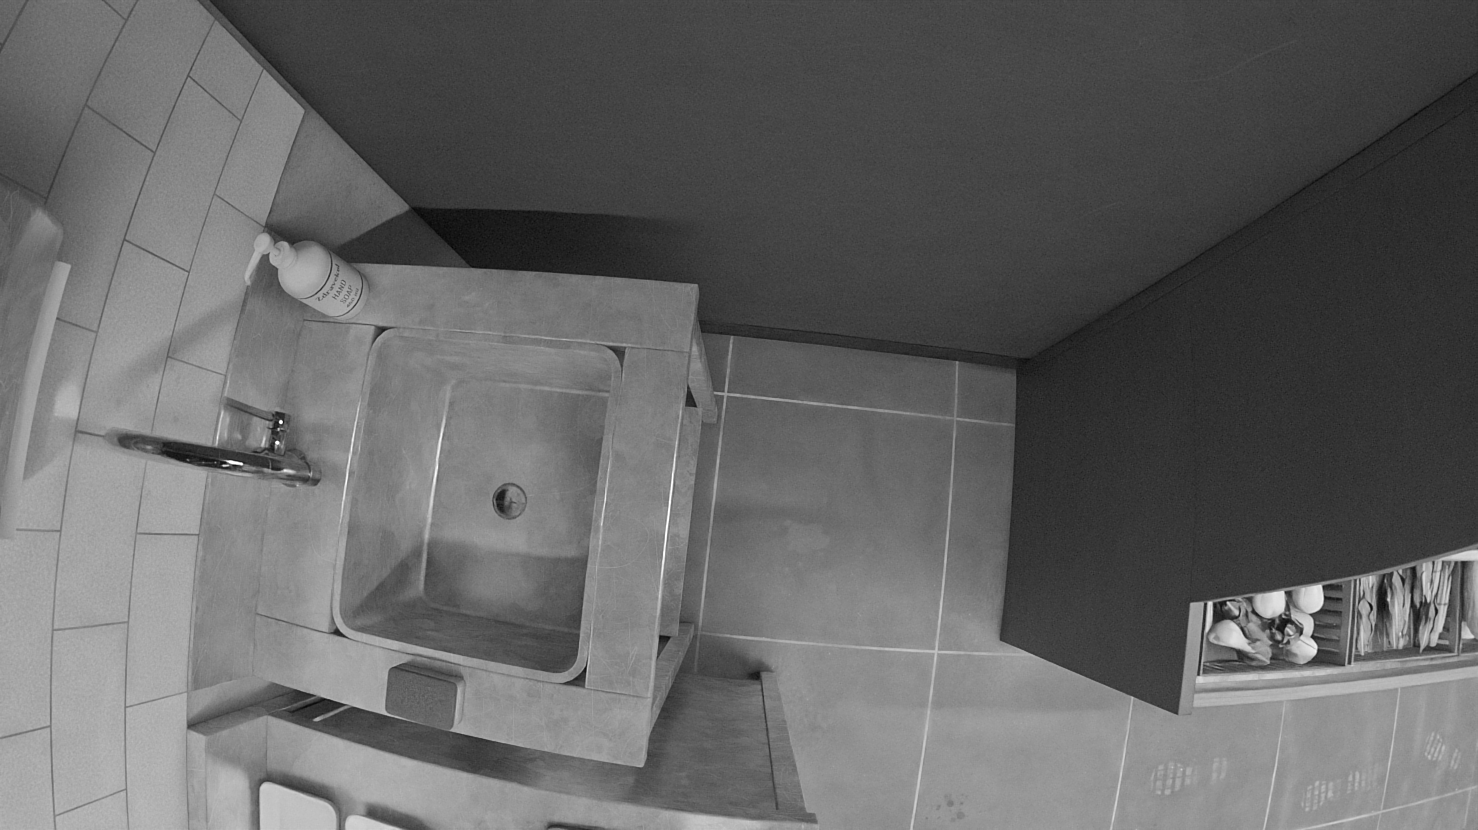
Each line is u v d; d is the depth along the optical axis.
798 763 1.511
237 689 0.692
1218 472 0.818
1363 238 0.554
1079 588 1.197
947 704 1.533
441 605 0.937
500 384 0.997
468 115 0.777
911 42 0.583
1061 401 1.388
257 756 0.675
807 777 1.504
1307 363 0.650
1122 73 0.559
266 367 0.728
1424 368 0.469
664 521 0.750
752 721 1.119
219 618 0.652
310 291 0.692
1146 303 1.054
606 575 0.739
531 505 0.965
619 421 0.770
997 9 0.516
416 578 0.929
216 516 0.650
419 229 1.108
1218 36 0.470
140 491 0.533
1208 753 1.487
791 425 1.658
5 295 0.285
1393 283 0.511
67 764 0.407
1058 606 1.275
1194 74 0.529
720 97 0.717
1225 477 0.800
